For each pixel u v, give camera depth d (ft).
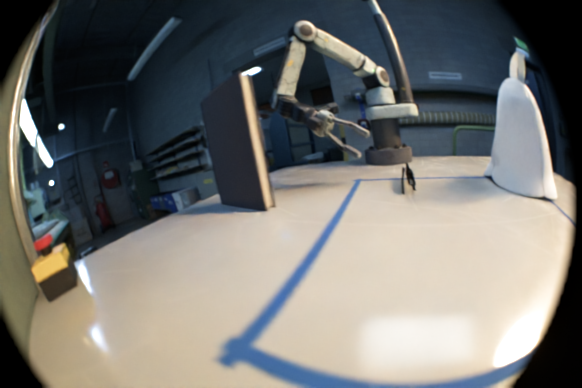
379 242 0.517
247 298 0.409
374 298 0.325
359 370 0.187
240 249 0.658
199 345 0.277
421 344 0.182
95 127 12.190
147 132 13.361
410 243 0.461
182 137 10.518
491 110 2.880
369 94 1.682
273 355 0.250
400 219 0.614
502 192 0.487
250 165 0.987
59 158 8.551
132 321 0.322
